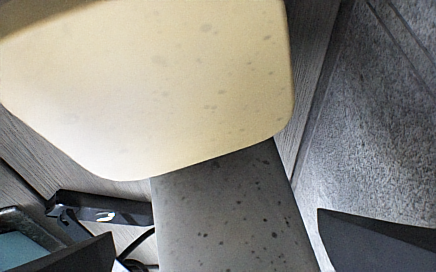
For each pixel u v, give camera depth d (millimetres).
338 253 119
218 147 146
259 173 189
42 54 92
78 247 115
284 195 190
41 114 109
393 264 87
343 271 117
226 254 162
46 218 274
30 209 258
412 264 80
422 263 77
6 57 90
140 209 279
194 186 182
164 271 174
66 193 244
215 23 95
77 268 110
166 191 188
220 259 162
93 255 120
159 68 104
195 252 166
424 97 127
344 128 196
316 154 248
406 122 140
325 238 130
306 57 189
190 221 174
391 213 165
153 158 143
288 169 295
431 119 126
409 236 86
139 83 107
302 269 167
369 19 151
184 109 122
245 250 163
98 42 92
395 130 148
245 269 159
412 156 141
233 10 93
